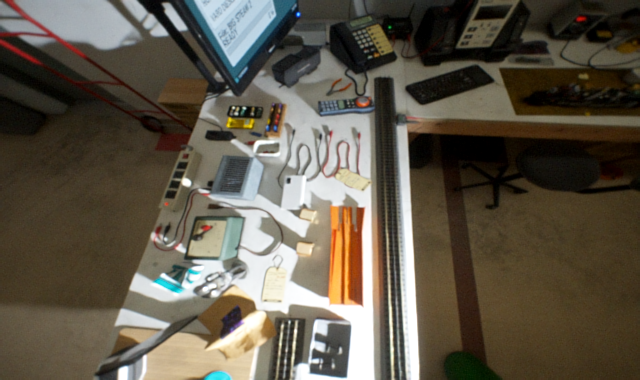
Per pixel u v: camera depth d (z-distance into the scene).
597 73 0.688
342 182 0.568
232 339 0.425
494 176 1.517
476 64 0.696
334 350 0.430
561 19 0.725
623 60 0.711
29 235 1.429
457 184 1.500
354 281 0.463
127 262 1.351
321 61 0.740
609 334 1.157
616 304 1.209
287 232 0.522
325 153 0.602
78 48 1.062
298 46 0.771
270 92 0.692
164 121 1.763
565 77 0.685
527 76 0.690
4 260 1.372
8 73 1.471
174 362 0.426
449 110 0.649
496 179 1.353
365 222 0.527
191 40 0.969
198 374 0.418
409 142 1.270
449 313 1.210
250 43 0.451
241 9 0.391
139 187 1.544
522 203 1.439
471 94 0.671
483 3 0.563
